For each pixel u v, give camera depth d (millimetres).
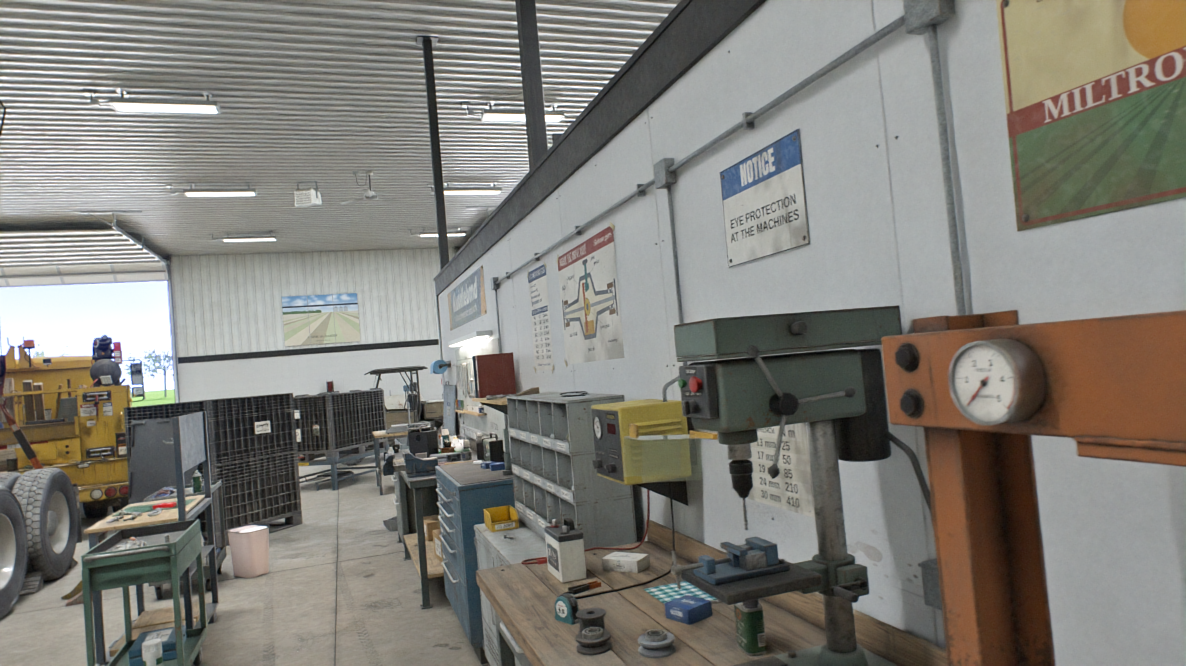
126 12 7660
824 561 1544
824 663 1548
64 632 5373
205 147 11989
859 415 1543
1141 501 1151
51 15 7594
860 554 1798
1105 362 716
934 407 927
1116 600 1200
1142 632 1164
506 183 15966
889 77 1595
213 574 5498
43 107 9900
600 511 3021
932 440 985
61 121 10375
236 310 21201
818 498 1559
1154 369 673
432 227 20128
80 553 8199
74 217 15677
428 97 8777
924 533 1592
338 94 10285
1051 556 1306
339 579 6173
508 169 14966
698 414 1472
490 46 9150
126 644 4389
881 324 1539
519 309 4945
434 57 9368
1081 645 1264
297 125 11380
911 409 949
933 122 1489
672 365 2737
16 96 9441
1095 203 1183
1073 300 1234
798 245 1943
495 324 5725
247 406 8349
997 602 1015
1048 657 976
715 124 2313
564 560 2460
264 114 10809
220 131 11383
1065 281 1245
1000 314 1009
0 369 7996
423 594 5216
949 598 976
